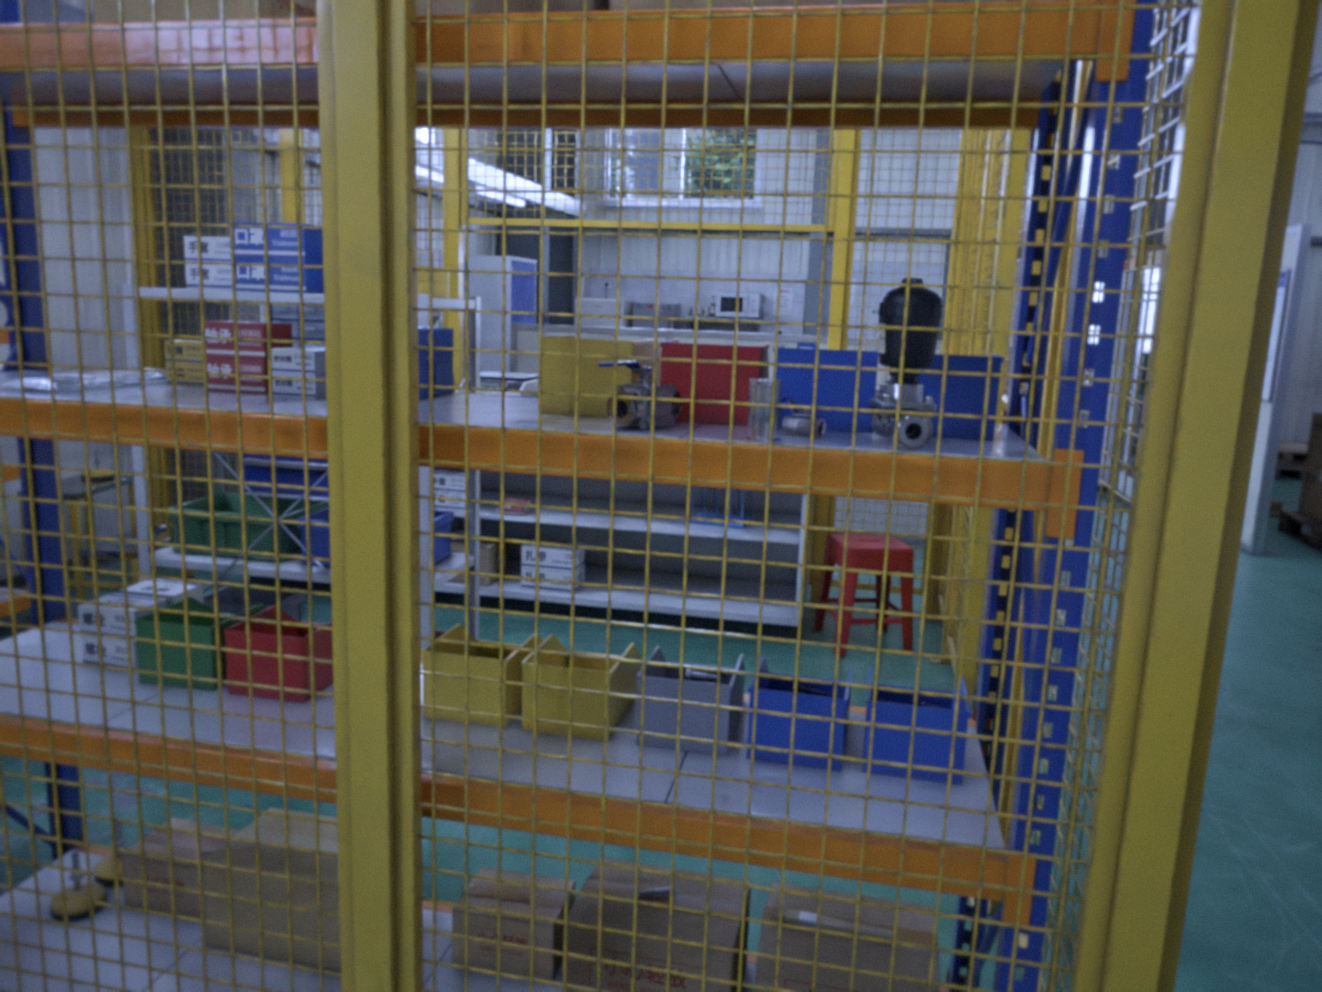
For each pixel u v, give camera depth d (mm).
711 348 1503
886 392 1346
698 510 4742
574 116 1727
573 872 2494
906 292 1175
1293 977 2192
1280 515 7053
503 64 1230
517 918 1853
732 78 1514
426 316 2871
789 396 1492
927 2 1216
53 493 2120
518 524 5035
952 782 1543
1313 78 6928
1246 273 1074
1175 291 1105
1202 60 1061
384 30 1238
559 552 4477
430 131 1259
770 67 1437
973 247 4338
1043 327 1584
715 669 1309
